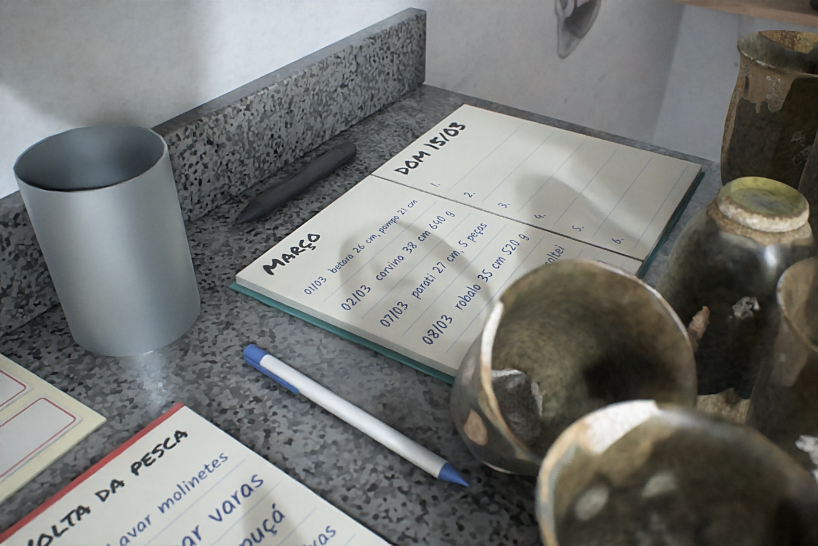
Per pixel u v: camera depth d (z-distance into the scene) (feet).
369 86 2.101
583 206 1.715
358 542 1.026
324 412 1.243
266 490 1.094
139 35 1.478
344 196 1.742
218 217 1.720
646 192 1.768
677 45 5.176
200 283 1.521
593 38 3.710
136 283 1.268
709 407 1.187
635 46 4.366
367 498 1.107
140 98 1.531
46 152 1.289
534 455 0.806
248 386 1.289
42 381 1.288
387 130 2.086
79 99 1.414
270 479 1.110
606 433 0.736
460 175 1.826
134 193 1.185
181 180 1.621
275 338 1.389
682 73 5.254
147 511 1.064
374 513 1.087
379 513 1.087
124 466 1.127
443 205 1.714
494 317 0.850
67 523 1.047
